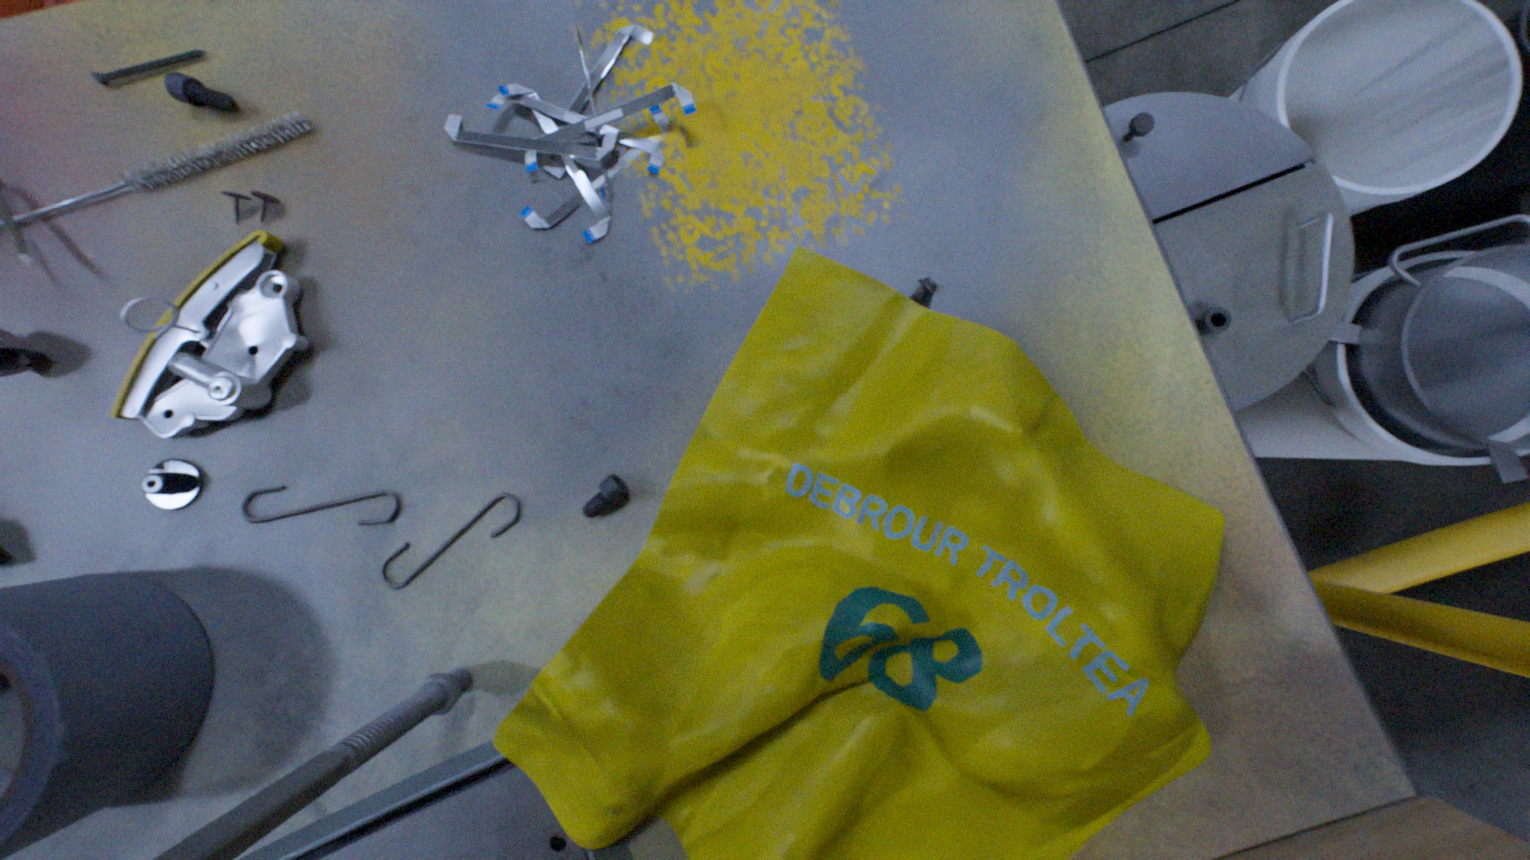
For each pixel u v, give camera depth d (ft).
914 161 0.966
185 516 0.933
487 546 0.928
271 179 0.966
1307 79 3.331
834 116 0.971
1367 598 1.853
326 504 0.923
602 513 0.931
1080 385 0.942
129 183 0.951
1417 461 2.769
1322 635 0.915
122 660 0.811
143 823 0.905
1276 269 2.196
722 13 0.981
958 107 0.972
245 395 0.892
